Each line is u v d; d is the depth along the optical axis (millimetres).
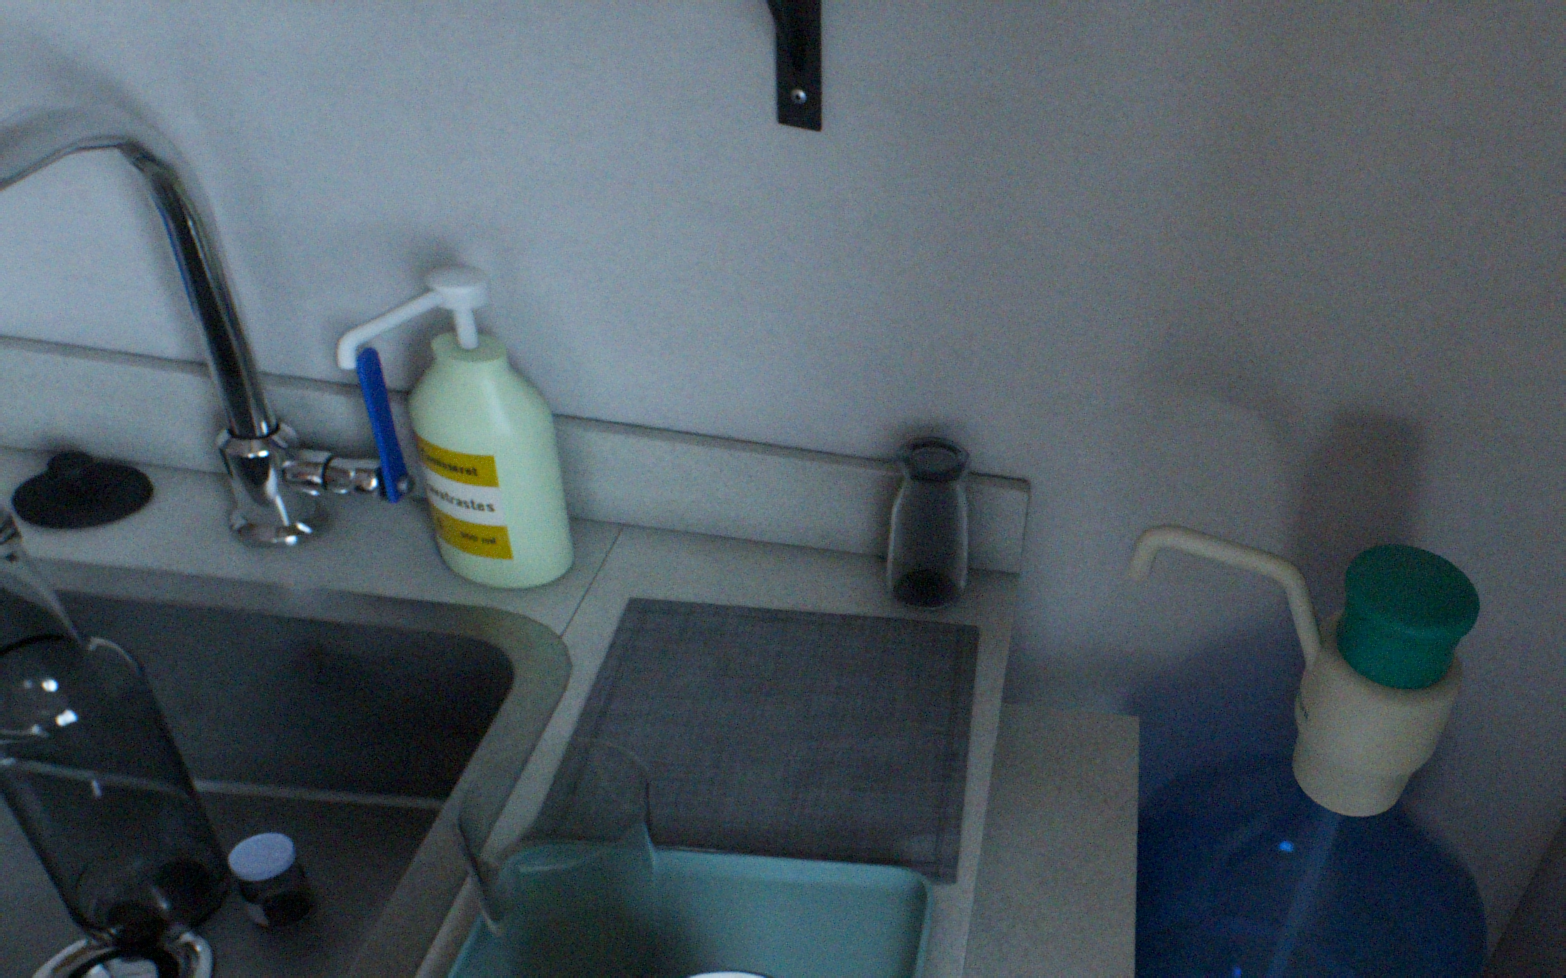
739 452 799
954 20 668
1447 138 733
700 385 784
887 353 783
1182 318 788
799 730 726
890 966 621
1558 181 757
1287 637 963
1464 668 1002
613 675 724
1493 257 783
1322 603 945
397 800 782
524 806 647
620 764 679
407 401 760
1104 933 755
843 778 707
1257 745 1034
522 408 702
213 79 650
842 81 681
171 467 768
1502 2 689
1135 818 829
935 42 673
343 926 715
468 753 771
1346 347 812
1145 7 673
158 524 731
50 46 633
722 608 786
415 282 726
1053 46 681
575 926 597
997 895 757
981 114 699
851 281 752
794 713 735
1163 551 900
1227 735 1023
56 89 646
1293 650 972
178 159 615
